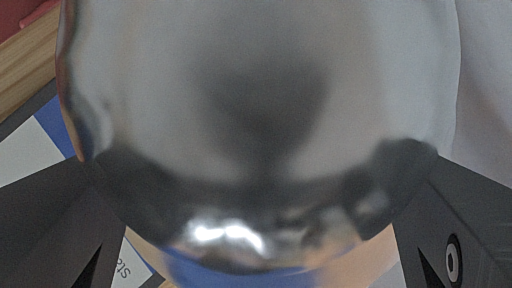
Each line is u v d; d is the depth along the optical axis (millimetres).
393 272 996
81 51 102
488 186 121
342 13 99
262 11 99
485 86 613
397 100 100
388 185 102
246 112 99
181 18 99
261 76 99
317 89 99
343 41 99
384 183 102
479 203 115
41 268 104
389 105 100
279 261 104
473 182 123
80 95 103
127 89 100
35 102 452
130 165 101
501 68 583
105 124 102
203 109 99
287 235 101
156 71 99
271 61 99
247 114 99
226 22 99
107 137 102
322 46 99
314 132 99
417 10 101
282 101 99
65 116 107
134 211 105
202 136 99
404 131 101
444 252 117
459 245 111
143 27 100
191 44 99
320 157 99
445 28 103
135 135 100
